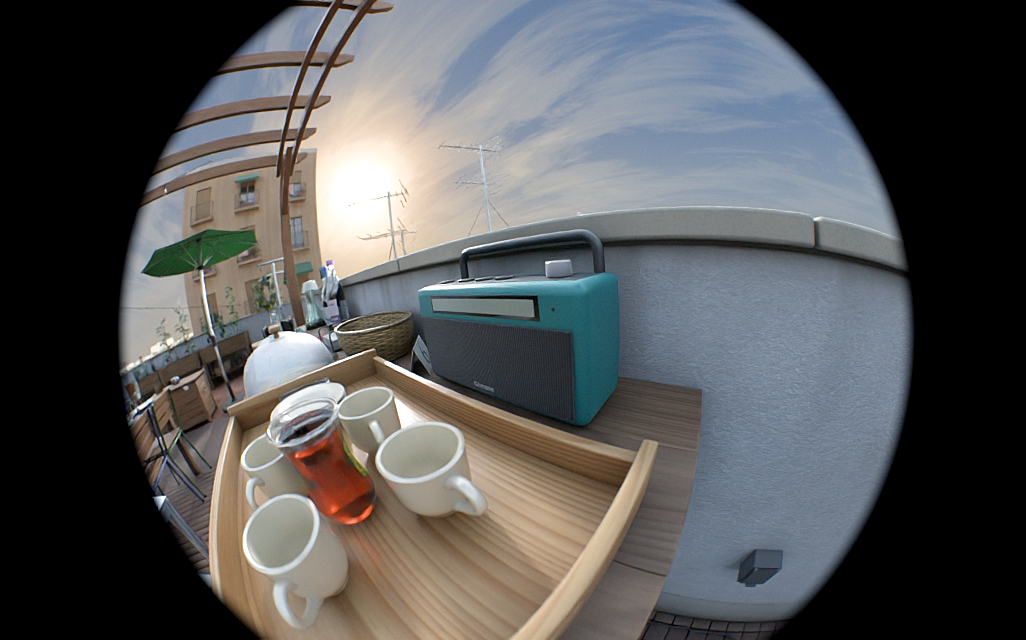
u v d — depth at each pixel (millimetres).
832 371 142
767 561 180
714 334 249
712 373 260
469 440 238
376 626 61
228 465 133
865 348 98
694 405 244
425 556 117
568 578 71
